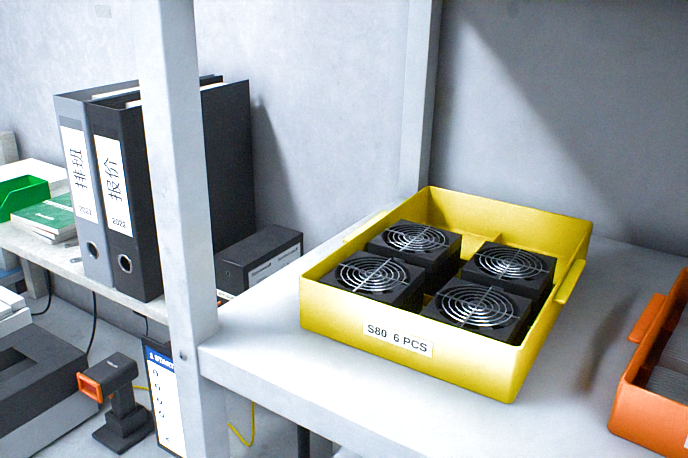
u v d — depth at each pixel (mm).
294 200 1129
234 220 1120
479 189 913
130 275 967
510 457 453
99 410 1339
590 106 784
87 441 1253
